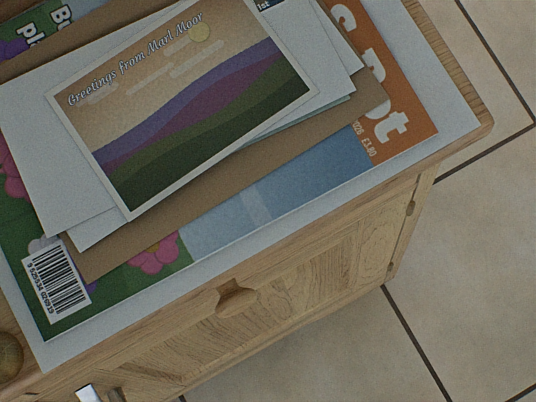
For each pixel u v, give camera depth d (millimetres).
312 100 624
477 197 1440
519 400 1364
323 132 626
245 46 634
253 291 709
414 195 850
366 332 1392
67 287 604
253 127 620
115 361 809
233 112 623
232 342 1111
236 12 640
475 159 1457
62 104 625
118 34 639
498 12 1515
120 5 650
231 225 613
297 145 623
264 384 1376
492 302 1400
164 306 609
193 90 627
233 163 621
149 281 604
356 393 1370
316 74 629
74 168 615
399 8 654
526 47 1500
